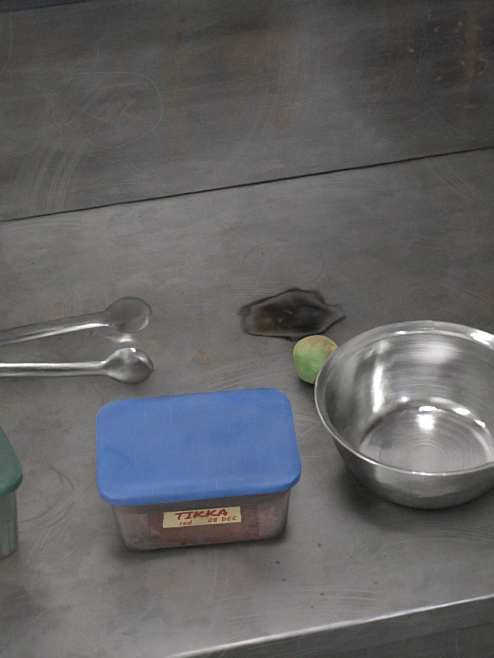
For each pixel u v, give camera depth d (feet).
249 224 5.439
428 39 5.407
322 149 5.613
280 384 4.744
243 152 5.543
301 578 4.109
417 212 5.462
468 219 5.416
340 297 5.083
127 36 5.133
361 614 4.003
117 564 4.172
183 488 4.006
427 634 4.086
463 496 4.185
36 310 5.085
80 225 5.471
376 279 5.155
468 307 5.017
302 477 4.415
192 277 5.201
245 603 4.046
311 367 4.648
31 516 4.329
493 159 5.721
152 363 4.703
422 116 5.617
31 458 4.518
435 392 4.608
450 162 5.715
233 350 4.883
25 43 5.066
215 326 4.984
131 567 4.162
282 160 5.605
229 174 5.592
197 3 5.112
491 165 5.689
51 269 5.266
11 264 5.297
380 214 5.460
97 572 4.152
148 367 4.688
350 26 5.302
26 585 4.123
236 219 5.467
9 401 4.725
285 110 5.466
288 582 4.099
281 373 4.785
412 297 5.070
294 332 4.945
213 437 4.167
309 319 4.996
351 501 4.331
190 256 5.298
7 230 5.462
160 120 5.376
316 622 3.987
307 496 4.353
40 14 5.010
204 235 5.395
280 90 5.407
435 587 4.067
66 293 5.154
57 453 4.531
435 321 4.535
